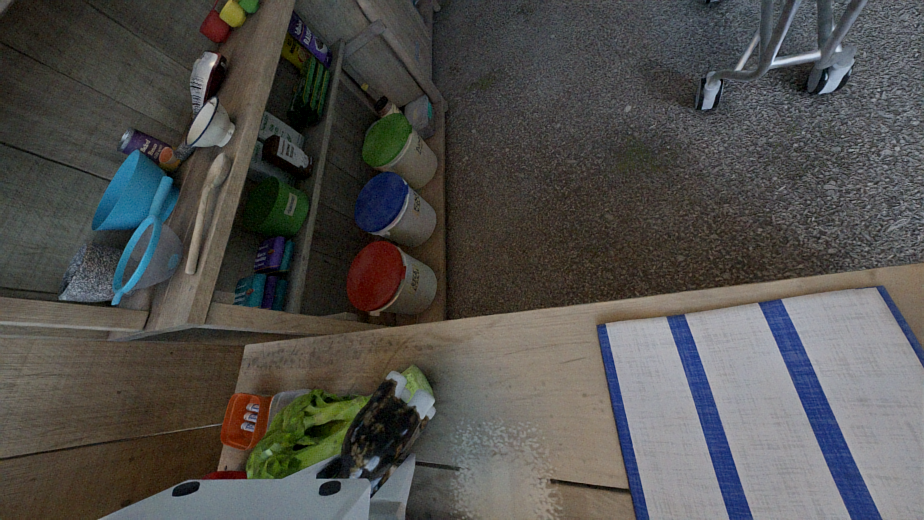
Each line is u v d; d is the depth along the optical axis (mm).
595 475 245
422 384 308
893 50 876
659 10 1292
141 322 593
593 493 242
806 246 840
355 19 1373
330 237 1375
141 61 887
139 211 678
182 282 574
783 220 881
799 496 189
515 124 1492
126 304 698
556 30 1549
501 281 1268
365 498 90
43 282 660
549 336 296
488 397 307
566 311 295
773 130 960
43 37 728
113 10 853
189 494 85
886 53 882
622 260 1062
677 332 243
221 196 611
